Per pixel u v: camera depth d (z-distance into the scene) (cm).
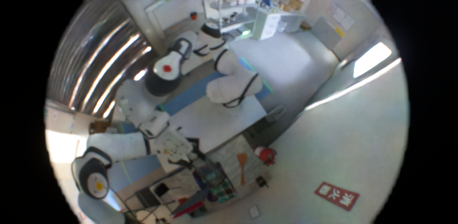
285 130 151.3
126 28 60.1
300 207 26.7
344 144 34.1
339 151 34.6
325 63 194.8
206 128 73.8
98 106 99.0
